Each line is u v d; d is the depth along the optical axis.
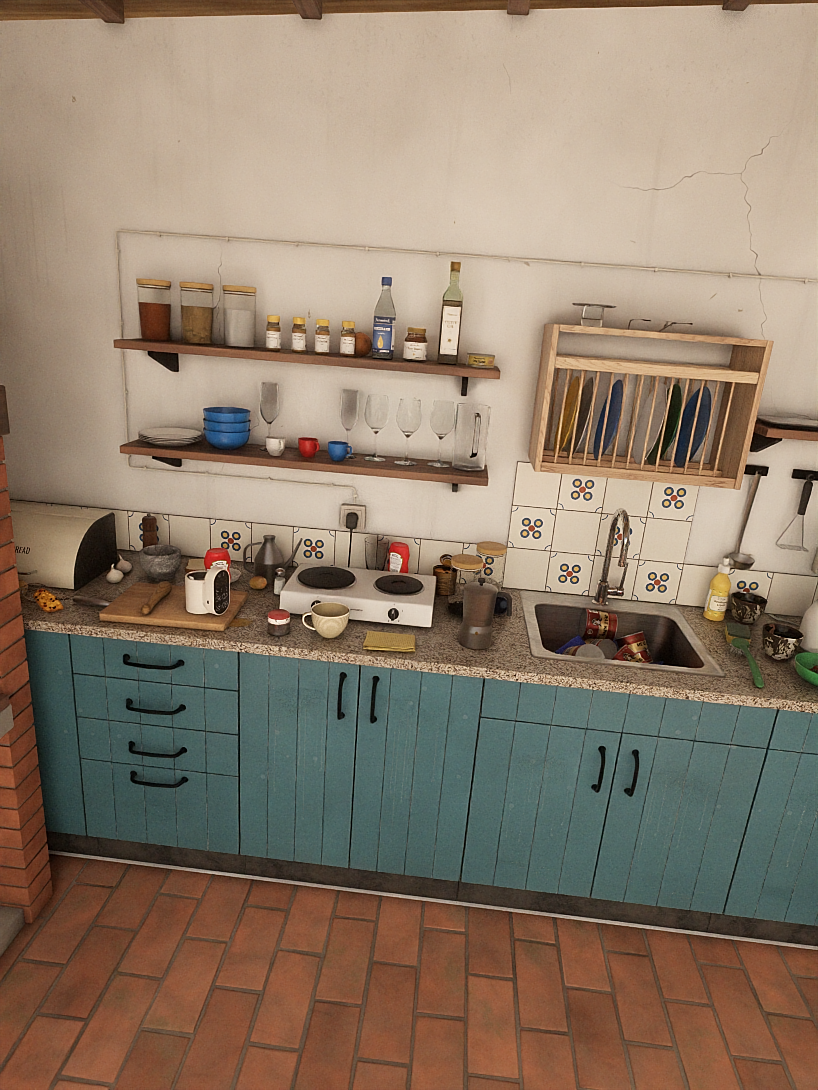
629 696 1.884
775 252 2.045
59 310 2.273
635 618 2.300
